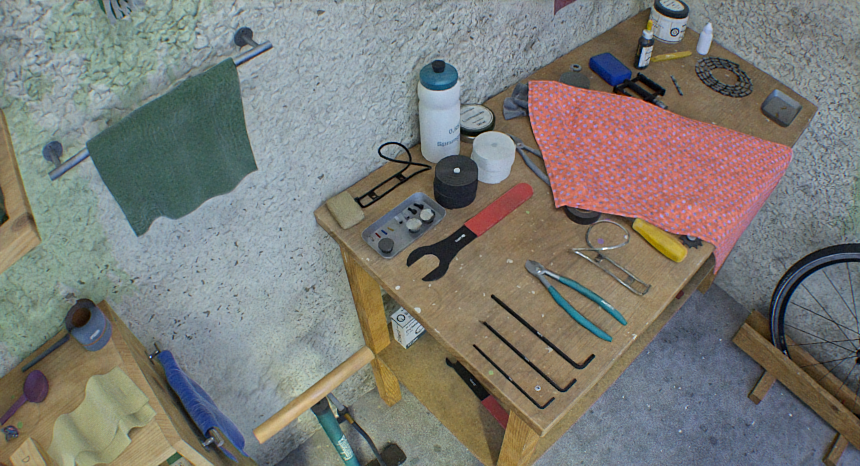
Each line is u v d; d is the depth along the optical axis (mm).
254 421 1316
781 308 1512
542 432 776
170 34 627
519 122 1150
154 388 717
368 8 833
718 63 1287
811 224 1420
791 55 1202
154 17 597
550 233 978
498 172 1028
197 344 1008
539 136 1115
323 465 1533
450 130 1017
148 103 613
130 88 631
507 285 917
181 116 644
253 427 1327
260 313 1094
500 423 1246
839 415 1432
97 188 675
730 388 1631
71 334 689
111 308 798
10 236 378
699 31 1385
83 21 529
